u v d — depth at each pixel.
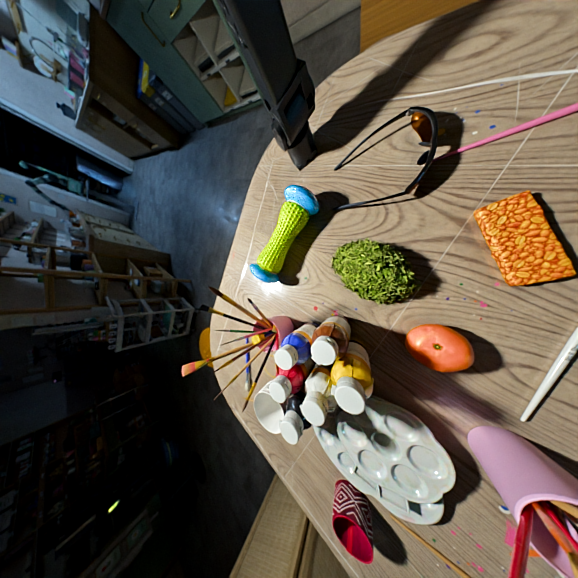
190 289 2.136
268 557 0.733
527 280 0.174
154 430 3.133
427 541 0.237
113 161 3.400
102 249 1.881
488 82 0.195
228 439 1.691
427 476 0.210
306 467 0.355
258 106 1.351
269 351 0.292
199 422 2.057
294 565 0.650
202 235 1.928
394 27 0.686
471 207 0.205
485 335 0.200
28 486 2.625
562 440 0.170
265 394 0.308
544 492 0.132
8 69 2.284
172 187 2.419
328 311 0.319
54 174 2.591
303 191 0.260
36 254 1.594
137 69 1.699
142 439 2.544
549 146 0.172
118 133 2.473
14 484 2.481
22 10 1.651
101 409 2.441
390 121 0.231
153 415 3.152
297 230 0.308
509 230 0.180
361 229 0.281
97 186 5.183
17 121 3.958
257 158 1.369
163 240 2.673
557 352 0.171
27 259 1.806
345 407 0.157
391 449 0.237
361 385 0.166
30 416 3.377
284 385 0.208
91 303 1.490
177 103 1.627
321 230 0.324
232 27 0.167
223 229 1.675
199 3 0.834
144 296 1.737
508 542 0.193
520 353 0.185
